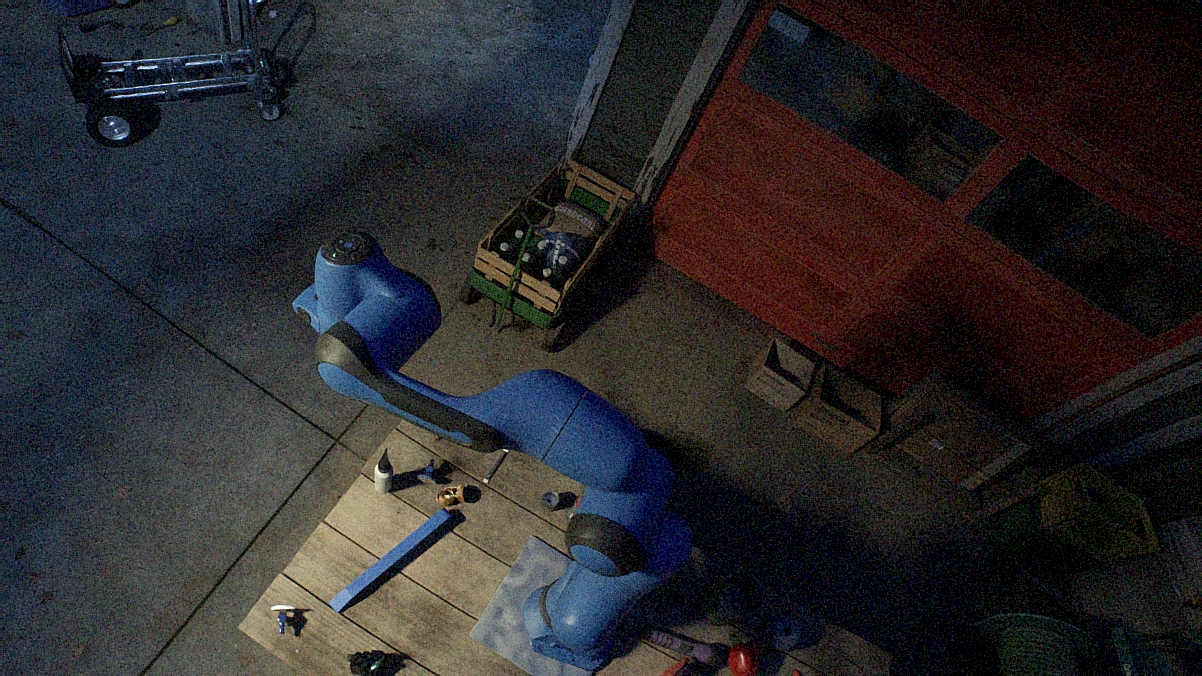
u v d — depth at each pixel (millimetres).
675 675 1207
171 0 3426
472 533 1359
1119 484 2599
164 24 3398
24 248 2245
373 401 693
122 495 1828
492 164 3442
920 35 2015
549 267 2613
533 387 701
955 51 1994
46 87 2826
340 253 699
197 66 3273
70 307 2159
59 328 2094
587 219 2899
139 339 2179
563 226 2818
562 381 717
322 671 1089
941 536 2759
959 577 2637
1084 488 2510
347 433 2234
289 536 1942
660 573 794
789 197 2739
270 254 2617
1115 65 1790
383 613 1194
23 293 2129
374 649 1145
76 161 2595
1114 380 2478
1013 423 2621
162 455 1955
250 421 2138
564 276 2739
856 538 2610
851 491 2768
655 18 2332
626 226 3106
